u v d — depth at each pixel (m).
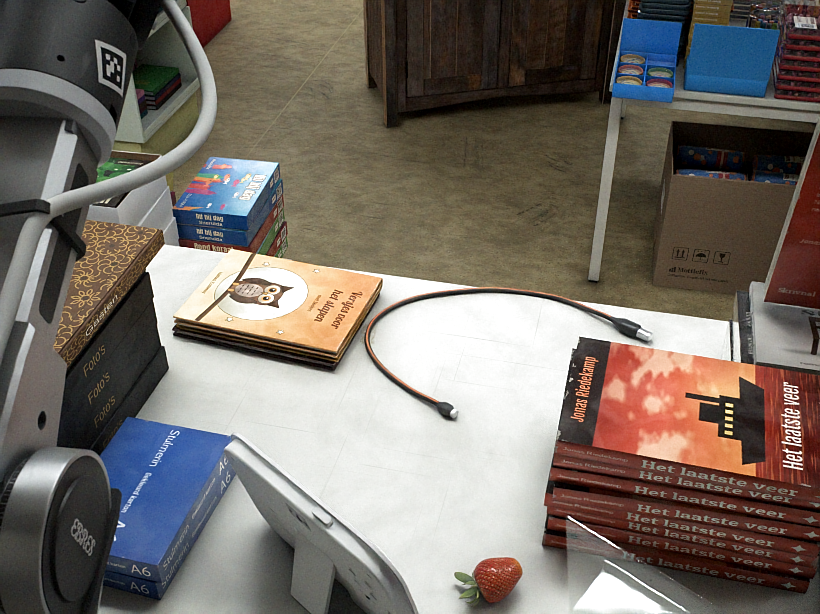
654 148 3.584
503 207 3.261
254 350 1.048
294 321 1.047
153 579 0.784
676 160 2.903
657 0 2.523
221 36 4.465
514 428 0.954
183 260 1.189
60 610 0.333
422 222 3.190
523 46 3.664
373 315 1.099
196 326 1.053
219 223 2.382
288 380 1.012
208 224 2.390
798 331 0.895
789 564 0.788
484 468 0.912
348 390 0.999
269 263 1.135
